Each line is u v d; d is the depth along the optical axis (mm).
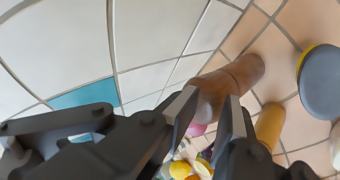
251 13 128
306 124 89
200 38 151
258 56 143
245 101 195
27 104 61
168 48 137
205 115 81
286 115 124
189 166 500
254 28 136
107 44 84
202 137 358
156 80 196
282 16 88
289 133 119
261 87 159
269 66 136
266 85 149
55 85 77
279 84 128
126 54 108
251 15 130
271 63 132
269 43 124
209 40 169
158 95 268
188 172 480
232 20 146
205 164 208
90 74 99
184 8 92
